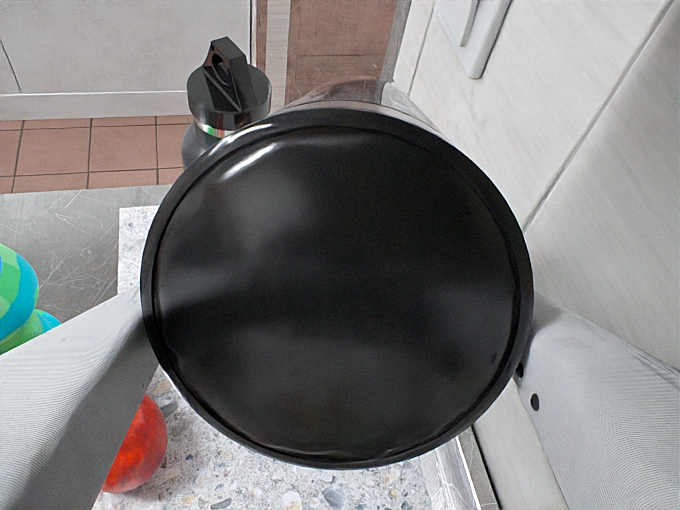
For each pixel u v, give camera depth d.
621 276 0.262
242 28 1.735
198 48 1.761
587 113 0.275
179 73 1.819
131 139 1.850
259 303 0.107
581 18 0.273
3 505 0.072
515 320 0.110
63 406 0.089
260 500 0.427
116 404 0.103
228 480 0.432
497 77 0.353
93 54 1.709
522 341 0.112
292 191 0.102
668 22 0.224
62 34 1.641
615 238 0.263
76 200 0.574
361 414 0.115
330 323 0.106
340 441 0.119
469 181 0.103
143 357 0.117
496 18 0.337
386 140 0.100
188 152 0.399
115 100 1.847
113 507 0.412
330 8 1.685
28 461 0.078
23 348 0.104
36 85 1.756
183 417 0.456
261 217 0.103
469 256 0.104
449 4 0.377
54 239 0.544
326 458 0.123
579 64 0.278
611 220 0.265
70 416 0.088
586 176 0.279
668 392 0.093
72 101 1.819
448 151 0.101
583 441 0.089
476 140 0.387
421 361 0.110
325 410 0.115
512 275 0.107
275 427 0.119
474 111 0.386
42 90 1.774
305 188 0.101
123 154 1.806
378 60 1.870
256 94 0.372
